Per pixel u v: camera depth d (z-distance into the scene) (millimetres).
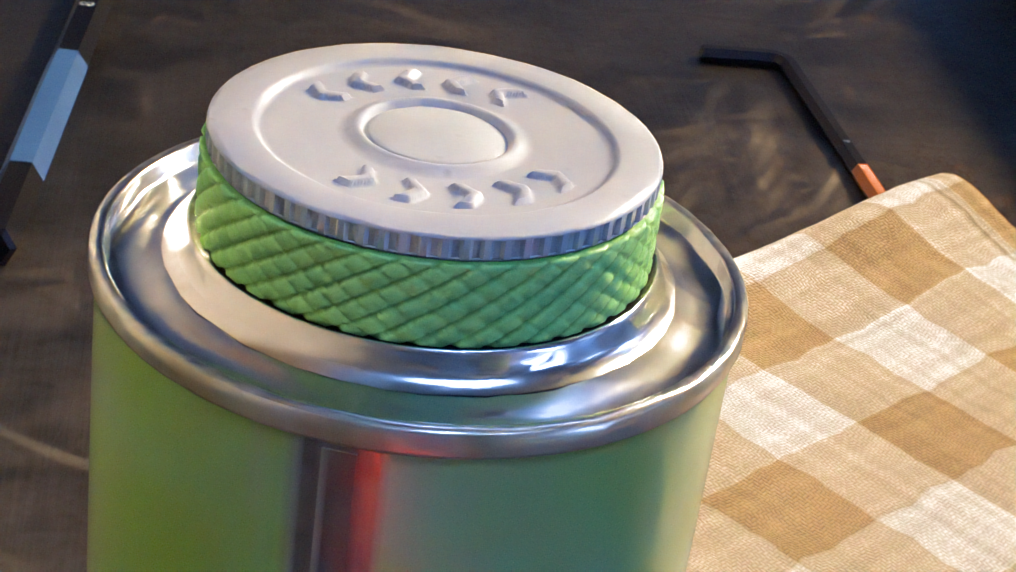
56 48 452
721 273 217
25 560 295
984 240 417
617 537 196
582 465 187
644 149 206
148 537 198
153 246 206
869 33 550
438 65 220
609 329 196
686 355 202
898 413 357
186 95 453
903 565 314
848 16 560
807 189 451
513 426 182
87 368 345
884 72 524
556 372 191
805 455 340
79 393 338
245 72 210
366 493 183
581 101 215
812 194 449
